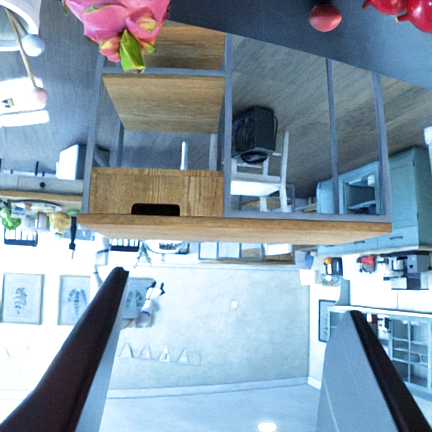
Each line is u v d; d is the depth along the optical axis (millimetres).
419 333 3382
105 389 63
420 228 3016
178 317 4664
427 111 2464
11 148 3466
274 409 4000
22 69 2062
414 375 3372
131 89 1358
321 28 285
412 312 3482
